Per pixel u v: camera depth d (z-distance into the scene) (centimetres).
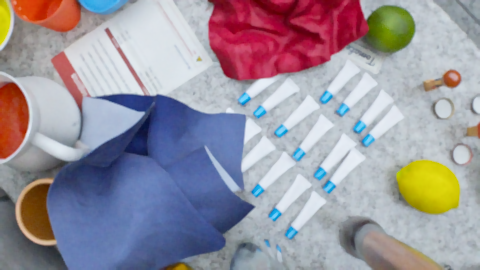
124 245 52.6
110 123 62.1
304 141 63.8
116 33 65.5
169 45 65.5
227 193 55.2
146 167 57.1
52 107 54.3
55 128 54.6
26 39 65.6
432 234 64.5
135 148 62.5
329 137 65.0
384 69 65.4
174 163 57.0
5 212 60.5
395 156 64.9
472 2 146.7
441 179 57.8
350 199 64.7
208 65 65.4
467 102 65.2
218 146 62.5
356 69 65.2
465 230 64.5
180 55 65.4
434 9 65.7
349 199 64.7
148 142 60.0
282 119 65.1
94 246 53.5
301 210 63.9
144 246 54.6
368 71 65.4
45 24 58.3
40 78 57.9
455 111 65.2
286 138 65.0
